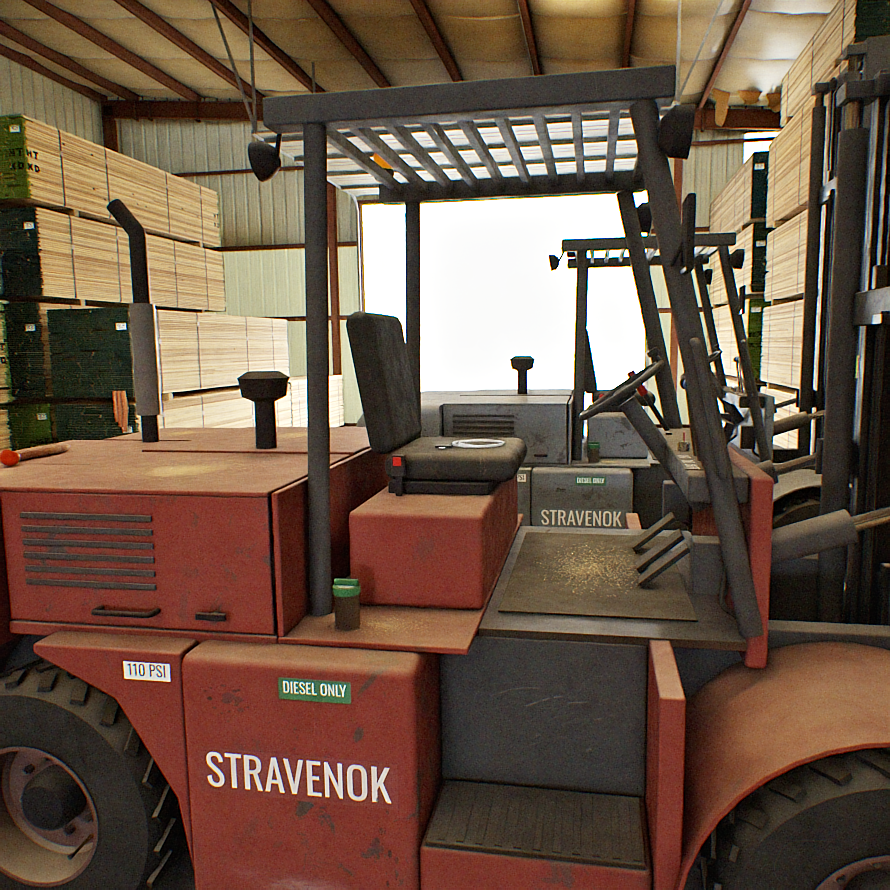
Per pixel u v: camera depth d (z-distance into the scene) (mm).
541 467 5133
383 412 2615
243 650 2096
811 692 1954
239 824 2098
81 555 2209
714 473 2053
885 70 2703
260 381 2833
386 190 3294
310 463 2251
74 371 9265
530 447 5155
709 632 2161
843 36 7630
